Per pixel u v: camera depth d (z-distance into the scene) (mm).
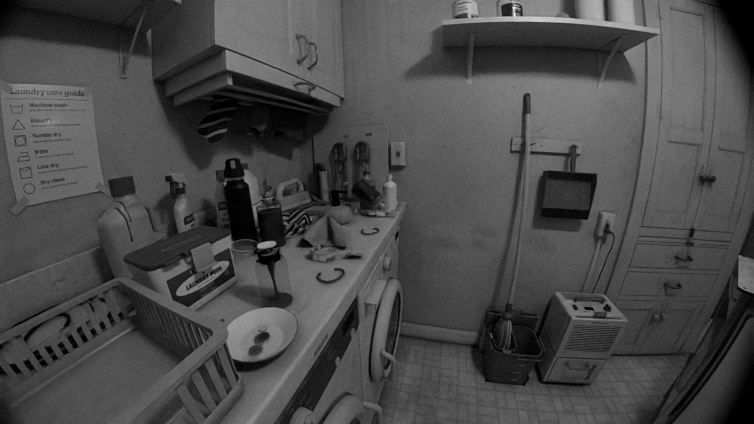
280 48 661
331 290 458
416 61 997
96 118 419
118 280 296
